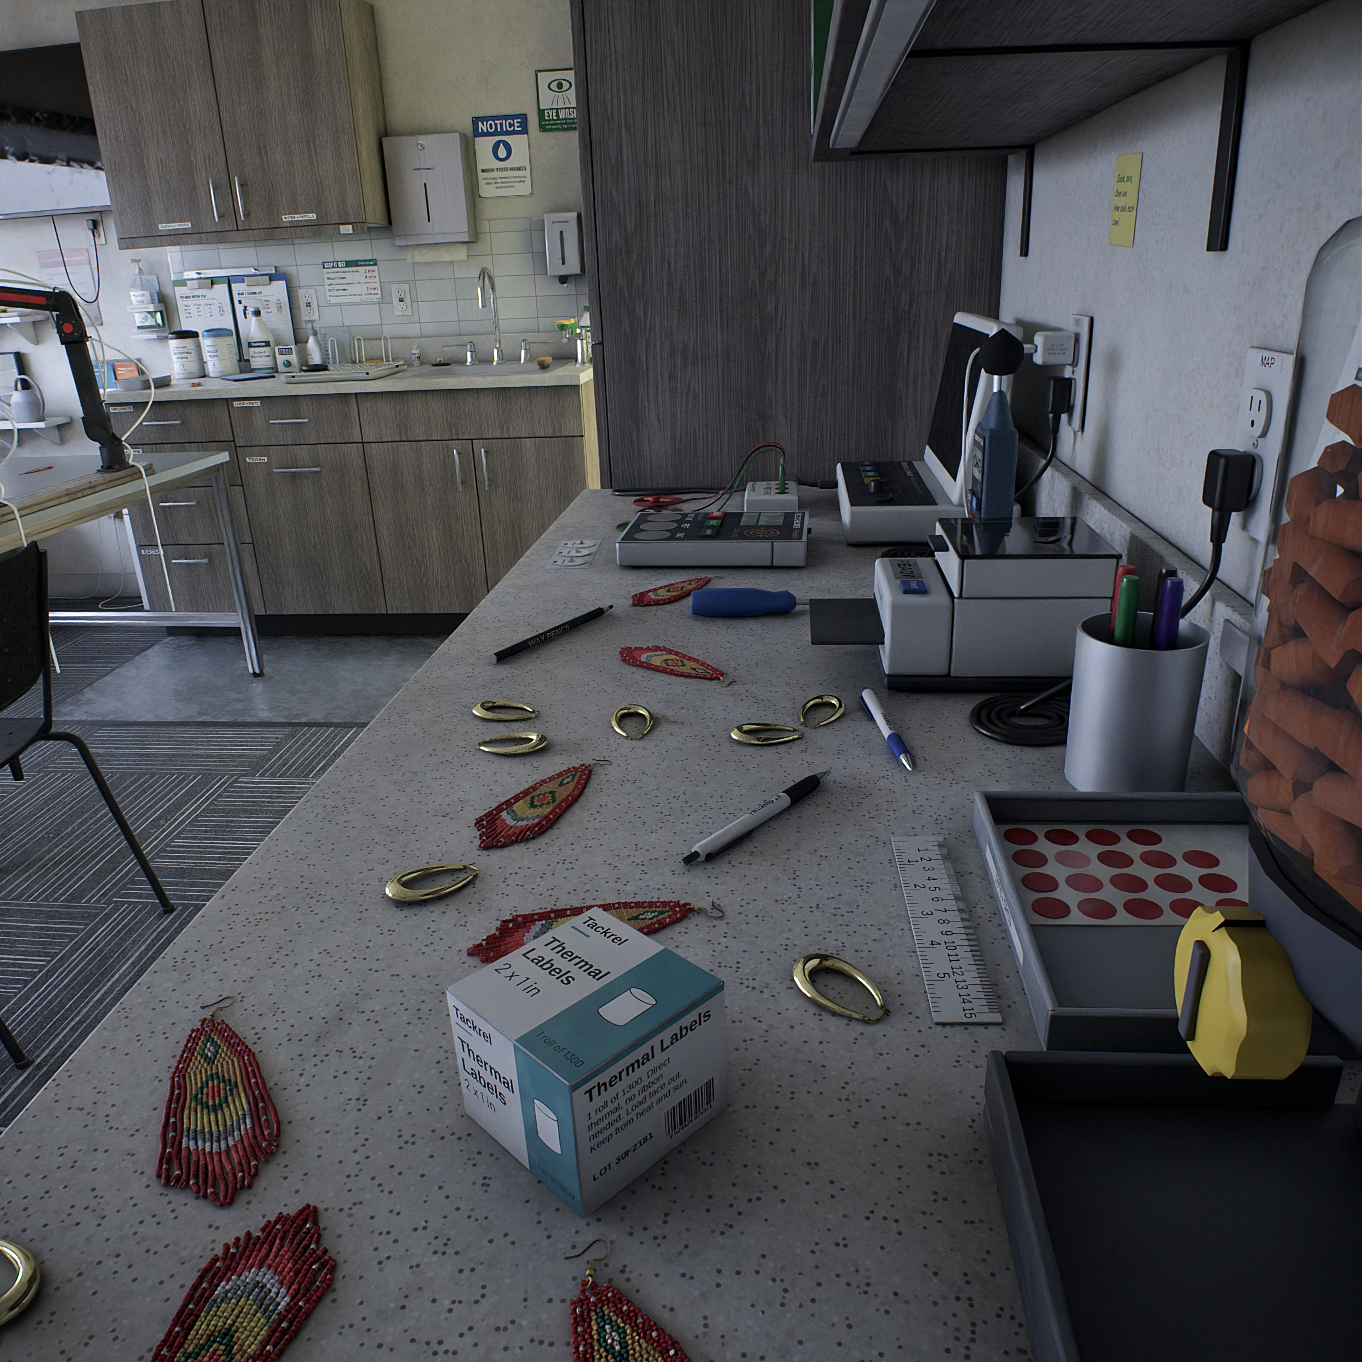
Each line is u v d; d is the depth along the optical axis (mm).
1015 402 1396
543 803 659
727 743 737
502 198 3733
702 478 1632
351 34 3360
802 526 1196
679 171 1470
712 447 1612
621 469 1638
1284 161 615
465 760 727
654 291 1534
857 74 692
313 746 2937
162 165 3483
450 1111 420
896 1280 341
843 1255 351
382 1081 437
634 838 619
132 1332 330
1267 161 638
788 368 1558
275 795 2663
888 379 1550
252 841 2445
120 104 3421
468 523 3576
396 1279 348
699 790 672
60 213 3764
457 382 3368
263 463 3565
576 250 3703
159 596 3791
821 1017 465
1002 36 637
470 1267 352
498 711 806
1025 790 655
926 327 1517
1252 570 670
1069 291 1115
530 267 3813
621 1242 359
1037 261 1260
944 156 1379
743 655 901
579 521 1405
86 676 3545
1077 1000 464
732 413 1590
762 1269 347
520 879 581
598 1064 355
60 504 2521
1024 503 1255
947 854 586
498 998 389
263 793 2675
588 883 575
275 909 561
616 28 1409
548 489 3506
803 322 1531
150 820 2558
